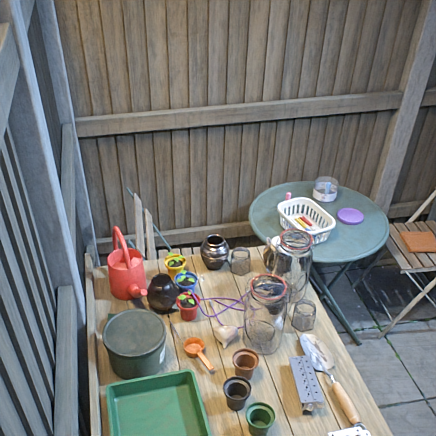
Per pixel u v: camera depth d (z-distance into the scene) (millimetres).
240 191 2501
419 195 2748
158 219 2529
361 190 2646
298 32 2044
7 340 749
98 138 2175
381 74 2236
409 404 2236
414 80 2224
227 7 1933
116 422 1223
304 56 2109
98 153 2231
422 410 2212
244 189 2501
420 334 2552
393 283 2847
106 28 1894
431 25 2073
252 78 2132
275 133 2334
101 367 1361
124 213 2466
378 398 2260
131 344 1269
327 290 2150
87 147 2197
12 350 774
